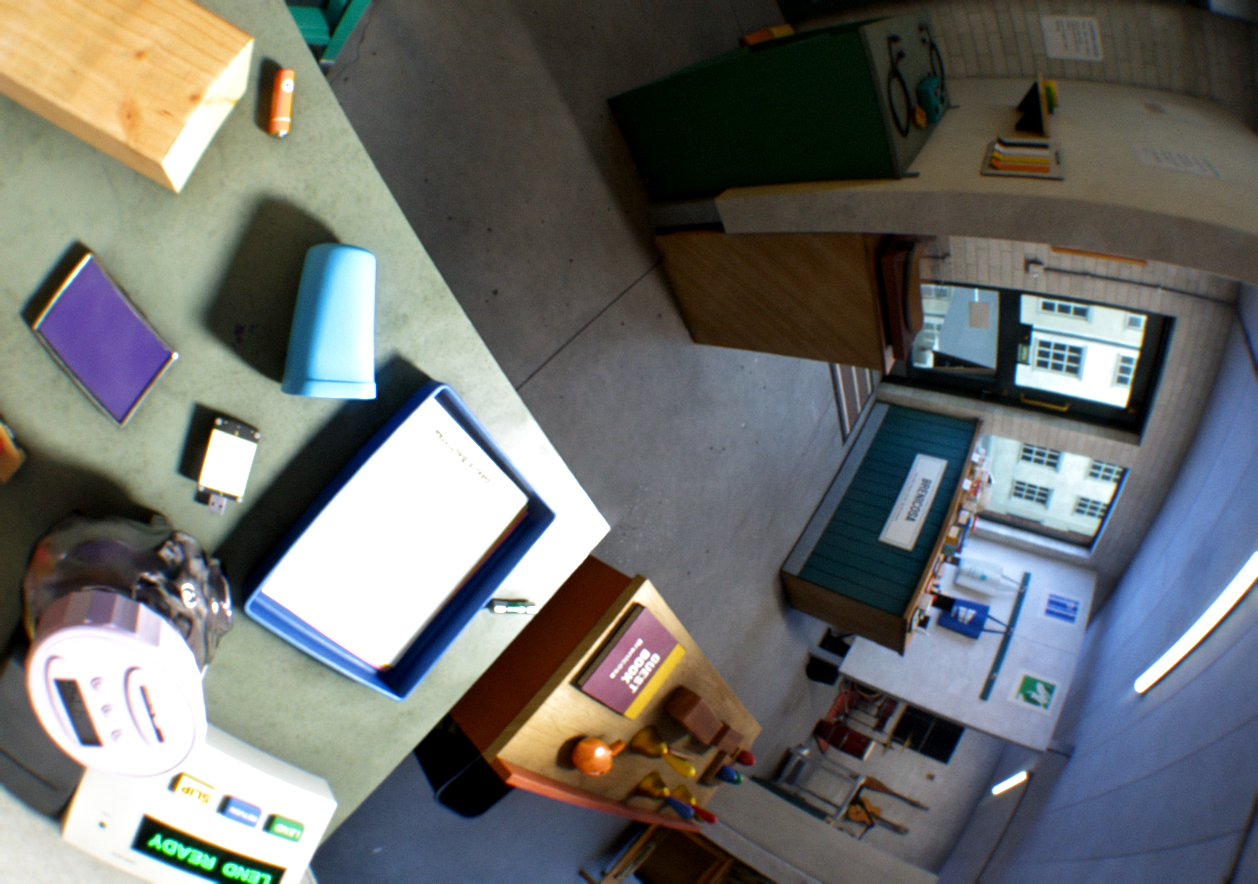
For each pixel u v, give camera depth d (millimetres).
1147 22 854
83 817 120
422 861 1488
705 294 1779
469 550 438
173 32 135
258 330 288
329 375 280
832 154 1161
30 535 167
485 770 1326
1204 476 1554
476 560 445
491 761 561
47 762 112
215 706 281
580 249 1550
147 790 185
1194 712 870
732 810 2393
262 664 314
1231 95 697
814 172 1237
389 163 1078
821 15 2009
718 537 2445
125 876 132
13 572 152
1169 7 700
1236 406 1229
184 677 154
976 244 2380
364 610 371
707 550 2400
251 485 300
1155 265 1584
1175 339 1683
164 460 250
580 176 1487
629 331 1766
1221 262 507
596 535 559
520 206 1370
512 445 460
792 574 2991
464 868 1660
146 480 240
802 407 2814
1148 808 815
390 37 968
